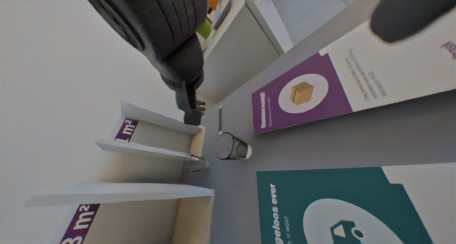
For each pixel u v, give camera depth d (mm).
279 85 197
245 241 165
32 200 112
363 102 109
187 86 154
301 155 146
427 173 74
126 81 423
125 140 322
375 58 112
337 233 94
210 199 247
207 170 309
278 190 142
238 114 284
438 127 81
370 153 103
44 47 309
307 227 110
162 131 399
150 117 342
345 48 136
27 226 220
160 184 312
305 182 124
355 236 87
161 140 388
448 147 76
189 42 118
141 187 227
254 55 429
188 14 84
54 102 293
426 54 89
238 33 366
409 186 77
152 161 402
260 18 329
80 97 329
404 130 93
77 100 323
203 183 303
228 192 223
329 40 167
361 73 117
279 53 419
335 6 968
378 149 100
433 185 70
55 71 310
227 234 192
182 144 433
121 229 266
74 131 302
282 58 230
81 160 295
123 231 267
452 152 74
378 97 102
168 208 341
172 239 317
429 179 72
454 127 77
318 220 106
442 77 80
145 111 310
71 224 223
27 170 239
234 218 192
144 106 298
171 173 431
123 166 346
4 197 213
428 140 83
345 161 114
